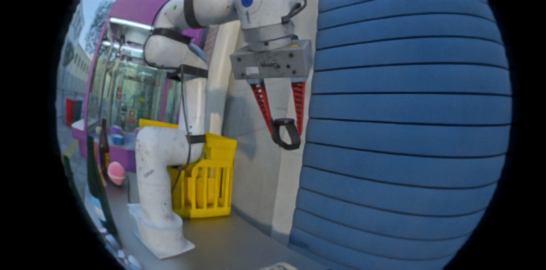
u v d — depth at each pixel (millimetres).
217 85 886
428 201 376
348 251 506
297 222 683
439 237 290
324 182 641
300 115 362
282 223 668
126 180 567
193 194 512
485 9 206
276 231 647
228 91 981
